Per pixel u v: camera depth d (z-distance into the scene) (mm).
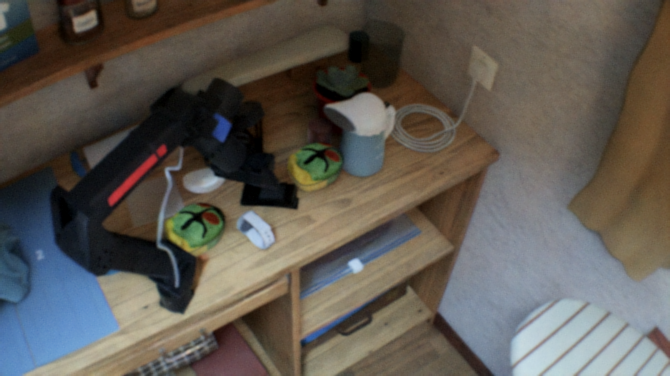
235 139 976
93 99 1314
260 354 1876
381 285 1620
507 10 1187
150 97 1417
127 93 1366
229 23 1410
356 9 1628
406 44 1556
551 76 1160
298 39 1501
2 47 969
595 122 1102
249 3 1159
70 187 1280
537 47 1159
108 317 1058
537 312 1116
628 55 958
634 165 927
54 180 1286
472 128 1465
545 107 1213
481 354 1870
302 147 1286
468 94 1423
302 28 1562
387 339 1930
